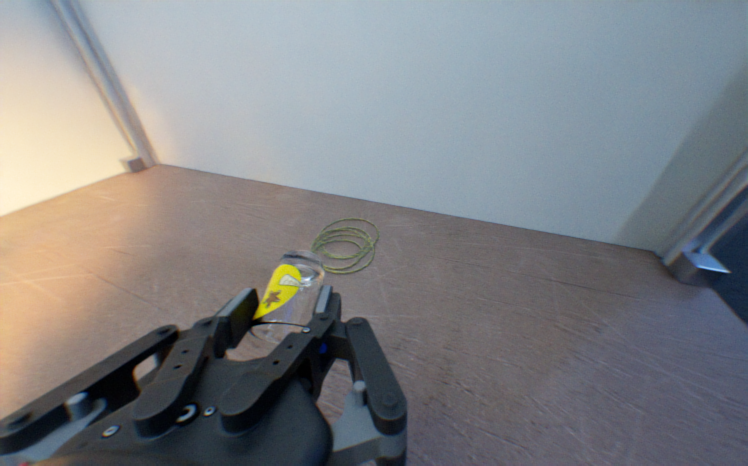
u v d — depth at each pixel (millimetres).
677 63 322
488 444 234
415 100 445
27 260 428
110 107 657
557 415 253
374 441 82
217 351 135
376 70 438
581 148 405
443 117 445
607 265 426
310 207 572
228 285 386
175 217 537
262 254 444
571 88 368
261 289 381
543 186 455
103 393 100
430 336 321
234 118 592
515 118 411
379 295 373
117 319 338
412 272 411
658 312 351
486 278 401
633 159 391
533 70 371
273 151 609
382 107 470
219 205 577
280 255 442
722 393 270
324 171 593
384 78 441
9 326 329
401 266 422
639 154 385
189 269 413
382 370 99
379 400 87
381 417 81
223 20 476
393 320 339
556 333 325
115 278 397
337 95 484
